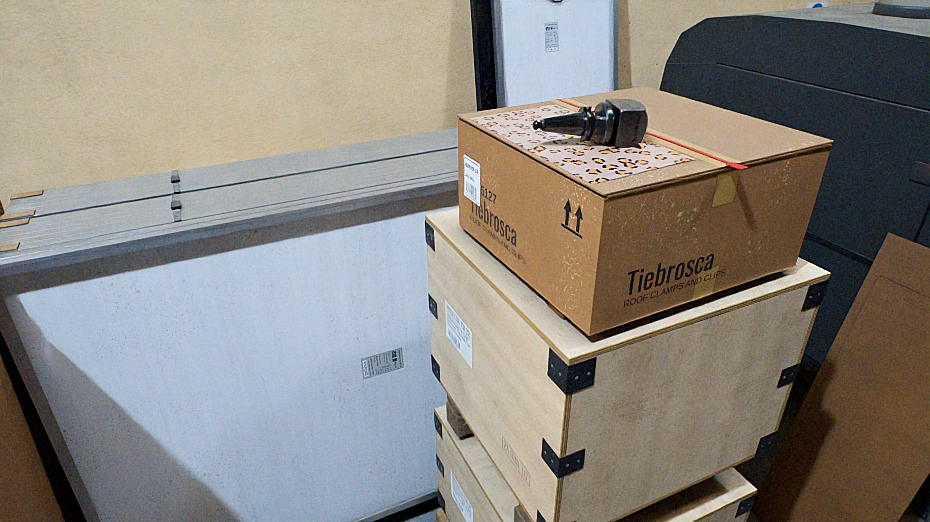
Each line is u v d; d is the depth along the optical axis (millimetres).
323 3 2414
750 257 1074
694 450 1256
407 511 2138
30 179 2254
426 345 1824
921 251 1608
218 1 2256
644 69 3241
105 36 2156
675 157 967
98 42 2155
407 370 1831
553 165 949
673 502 1449
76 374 1416
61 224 1407
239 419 1650
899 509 1678
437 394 1921
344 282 1622
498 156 1102
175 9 2210
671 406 1142
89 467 1521
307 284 1578
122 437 1527
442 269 1412
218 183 1622
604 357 988
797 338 1231
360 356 1738
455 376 1500
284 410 1700
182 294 1448
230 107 2440
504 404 1243
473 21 2617
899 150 1609
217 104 2414
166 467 1613
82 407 1453
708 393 1178
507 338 1154
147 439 1558
